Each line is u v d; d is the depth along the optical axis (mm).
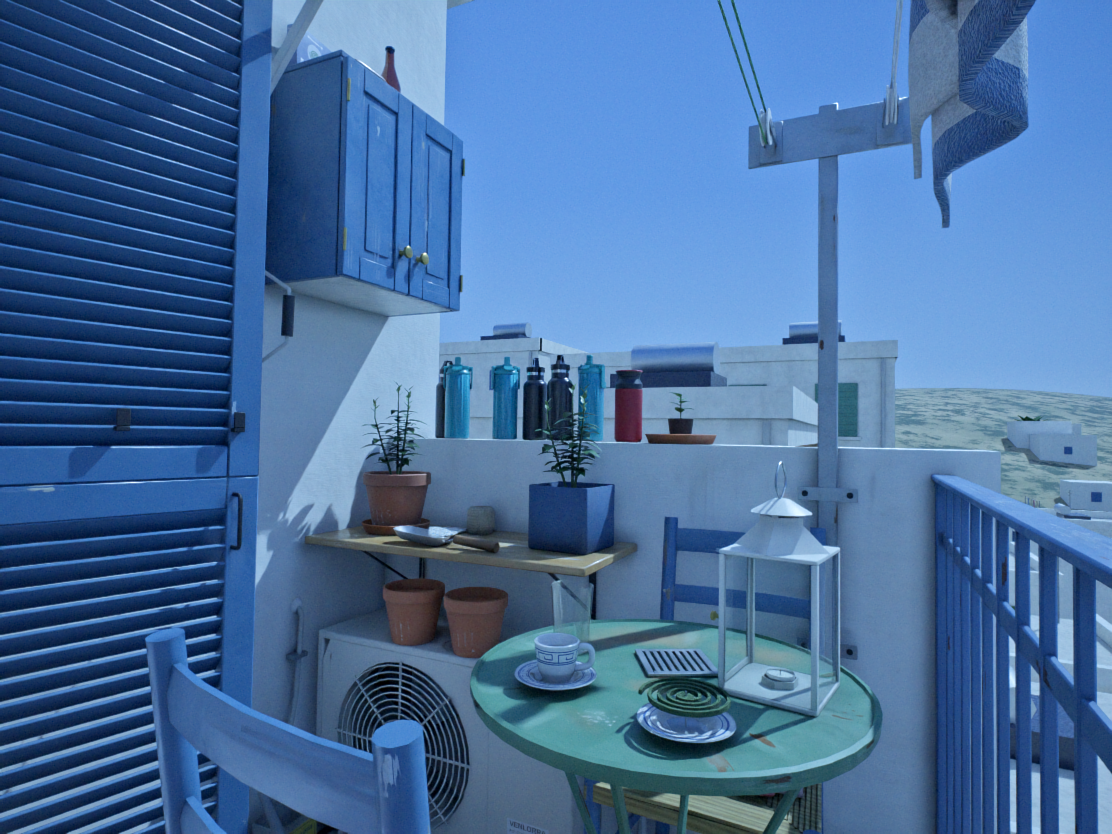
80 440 1059
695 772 665
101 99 1071
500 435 1872
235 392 1231
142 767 1300
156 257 1135
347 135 1454
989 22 282
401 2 2025
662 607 1477
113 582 1082
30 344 1003
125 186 1099
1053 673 545
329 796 434
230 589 1221
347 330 1815
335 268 1450
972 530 951
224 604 1213
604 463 1666
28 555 1003
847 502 1376
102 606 1073
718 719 770
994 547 1298
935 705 1325
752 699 858
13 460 980
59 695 1023
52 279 1022
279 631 1605
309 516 1691
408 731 411
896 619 1368
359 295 1664
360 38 1861
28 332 1010
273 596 1588
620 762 692
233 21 1235
